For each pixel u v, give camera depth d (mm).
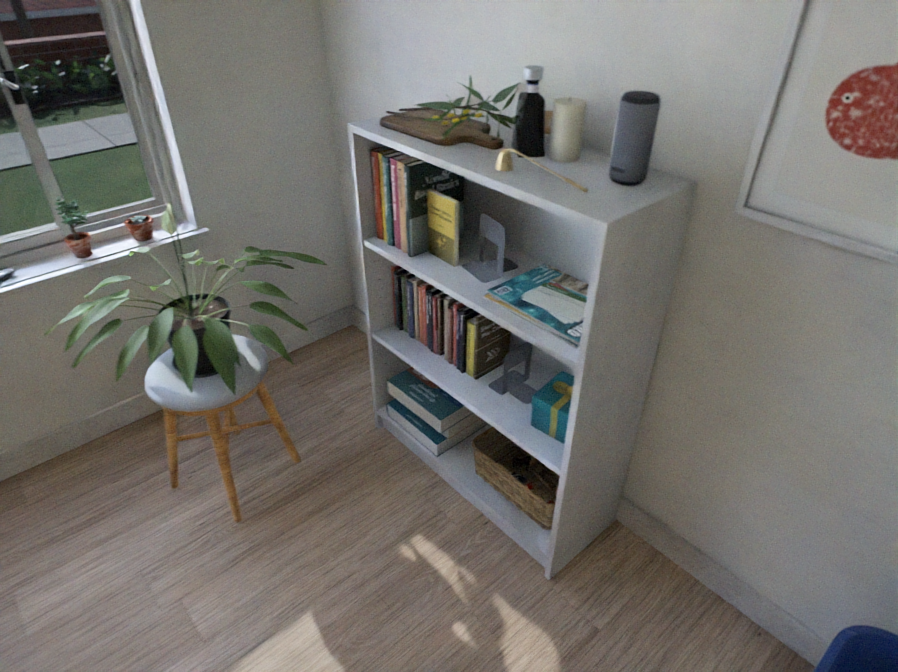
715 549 1580
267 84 1974
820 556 1352
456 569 1678
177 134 1855
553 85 1412
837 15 935
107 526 1795
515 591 1624
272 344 1475
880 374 1111
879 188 979
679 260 1336
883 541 1228
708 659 1477
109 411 2080
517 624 1549
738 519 1486
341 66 2021
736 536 1511
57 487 1916
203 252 2076
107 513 1833
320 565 1688
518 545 1741
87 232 1928
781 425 1301
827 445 1240
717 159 1187
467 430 1955
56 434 1991
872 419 1153
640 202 1129
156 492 1899
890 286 1045
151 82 1815
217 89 1877
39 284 1753
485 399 1643
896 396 1105
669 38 1168
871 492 1208
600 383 1320
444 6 1574
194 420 2167
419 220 1591
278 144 2089
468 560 1701
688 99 1186
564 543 1605
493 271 1565
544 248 1583
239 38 1856
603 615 1569
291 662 1471
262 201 2141
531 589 1629
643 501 1717
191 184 1949
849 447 1207
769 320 1232
